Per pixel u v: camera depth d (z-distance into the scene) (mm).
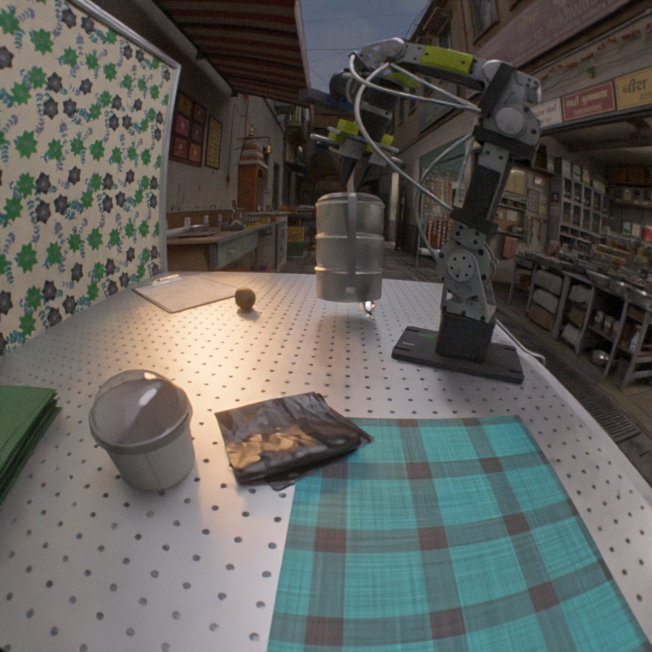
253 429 276
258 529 182
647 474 783
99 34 328
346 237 520
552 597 101
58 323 495
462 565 149
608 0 632
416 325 598
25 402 208
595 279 1846
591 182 3642
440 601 124
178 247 1460
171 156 1962
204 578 133
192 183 2502
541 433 283
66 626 61
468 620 105
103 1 534
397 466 252
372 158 497
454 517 193
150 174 800
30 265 390
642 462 869
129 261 781
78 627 64
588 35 985
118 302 651
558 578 114
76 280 554
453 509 201
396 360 454
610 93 1082
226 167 3388
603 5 688
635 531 121
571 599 94
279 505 207
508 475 229
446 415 327
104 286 673
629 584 82
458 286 416
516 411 326
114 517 156
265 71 2118
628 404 1378
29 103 253
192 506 191
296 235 5974
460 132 4054
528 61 1814
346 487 229
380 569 154
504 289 4490
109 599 91
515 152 311
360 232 523
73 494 159
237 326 548
